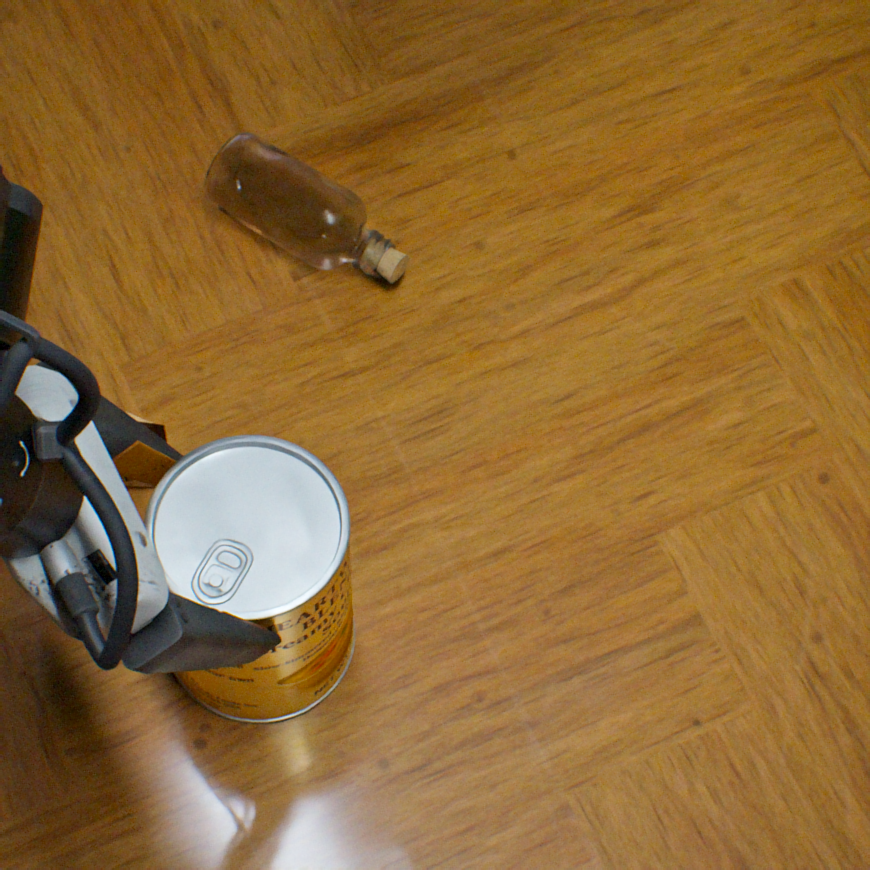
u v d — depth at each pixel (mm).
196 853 1039
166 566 986
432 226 1189
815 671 1082
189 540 992
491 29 1246
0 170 787
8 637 1085
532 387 1148
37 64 1233
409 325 1163
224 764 1058
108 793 1052
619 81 1231
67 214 1191
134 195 1196
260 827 1045
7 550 852
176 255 1180
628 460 1130
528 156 1209
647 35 1245
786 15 1252
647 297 1172
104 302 1167
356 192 1198
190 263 1178
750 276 1178
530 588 1099
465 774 1057
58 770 1056
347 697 1074
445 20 1248
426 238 1186
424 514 1116
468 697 1074
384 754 1061
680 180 1204
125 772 1056
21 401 833
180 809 1049
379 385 1147
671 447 1134
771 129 1218
